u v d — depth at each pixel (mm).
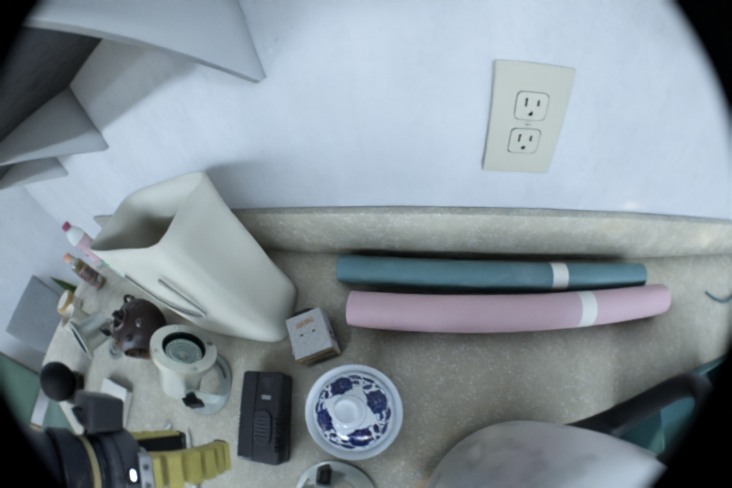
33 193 712
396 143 254
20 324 559
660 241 225
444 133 233
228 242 246
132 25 78
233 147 295
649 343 185
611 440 64
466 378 254
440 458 199
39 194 680
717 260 175
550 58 145
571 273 262
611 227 241
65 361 341
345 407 192
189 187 237
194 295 225
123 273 219
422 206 315
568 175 226
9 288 568
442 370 268
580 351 226
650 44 87
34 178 321
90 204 554
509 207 287
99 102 245
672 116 118
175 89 231
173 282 207
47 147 201
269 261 319
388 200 323
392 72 195
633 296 203
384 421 190
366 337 317
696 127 104
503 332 278
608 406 166
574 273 260
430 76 191
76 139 253
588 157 201
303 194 344
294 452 228
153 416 263
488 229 302
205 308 253
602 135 176
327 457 221
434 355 282
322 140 268
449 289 321
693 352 132
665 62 88
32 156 176
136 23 79
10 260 596
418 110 220
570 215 253
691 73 74
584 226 255
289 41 184
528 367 239
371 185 308
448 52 170
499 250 330
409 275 325
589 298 227
